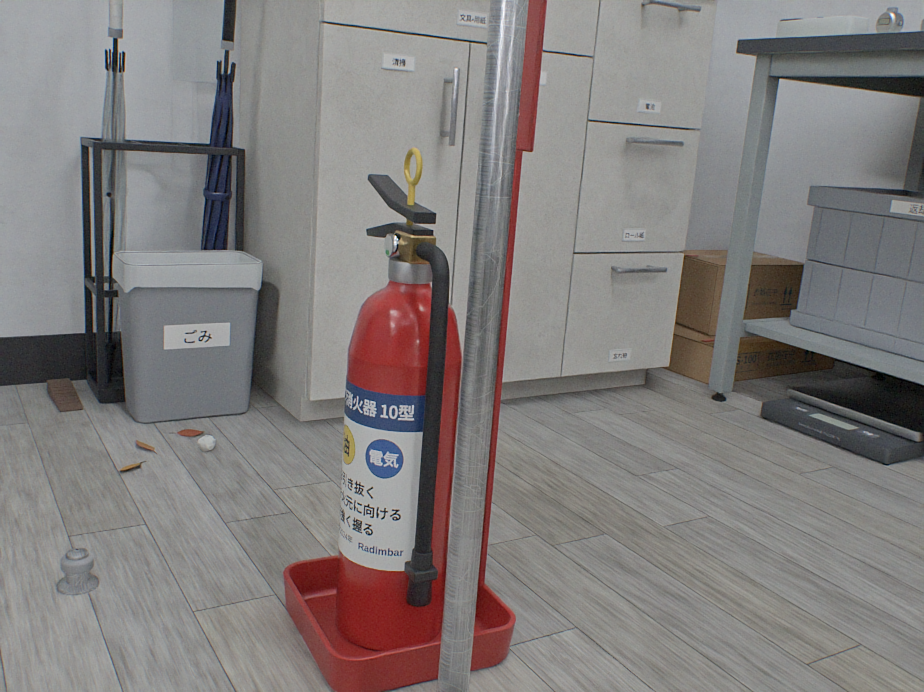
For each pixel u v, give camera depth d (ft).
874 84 7.137
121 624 3.488
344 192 5.432
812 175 8.899
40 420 5.561
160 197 6.398
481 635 3.311
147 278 5.369
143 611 3.587
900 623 3.946
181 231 6.530
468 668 2.375
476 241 2.104
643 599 3.980
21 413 5.655
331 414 6.001
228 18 5.664
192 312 5.583
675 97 6.569
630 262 6.731
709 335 7.839
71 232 6.155
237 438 5.517
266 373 6.429
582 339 6.673
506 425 6.138
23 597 3.620
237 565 4.001
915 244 6.146
